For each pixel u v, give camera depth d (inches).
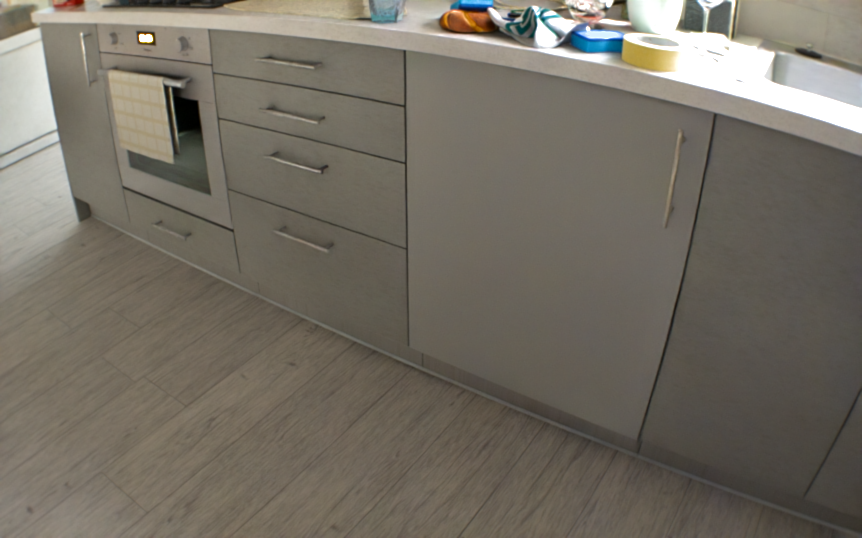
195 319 75.75
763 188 38.52
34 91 120.64
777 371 43.35
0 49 108.79
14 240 92.32
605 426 54.83
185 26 59.99
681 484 54.75
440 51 46.10
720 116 38.14
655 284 46.14
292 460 57.85
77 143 86.21
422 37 46.35
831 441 42.77
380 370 68.76
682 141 39.43
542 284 52.00
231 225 72.02
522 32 44.16
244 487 54.82
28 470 53.82
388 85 51.52
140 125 69.98
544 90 44.29
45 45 80.76
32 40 115.09
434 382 67.24
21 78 116.57
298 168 61.68
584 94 42.73
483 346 58.74
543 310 53.11
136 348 70.75
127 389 64.85
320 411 63.41
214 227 74.18
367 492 54.95
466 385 66.05
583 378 53.88
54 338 71.61
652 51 38.64
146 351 70.38
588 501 53.81
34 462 54.80
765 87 37.64
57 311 76.35
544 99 44.61
